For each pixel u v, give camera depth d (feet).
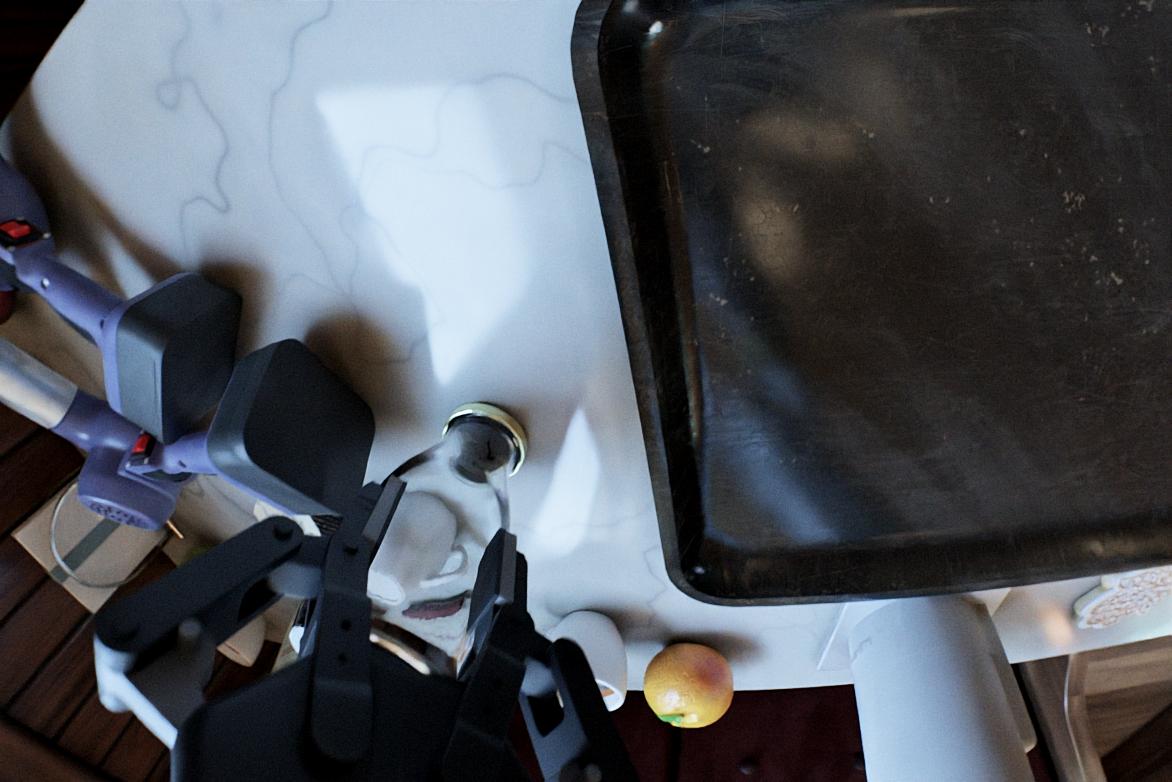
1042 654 0.968
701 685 0.977
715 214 0.563
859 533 0.814
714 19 0.433
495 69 0.513
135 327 0.587
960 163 0.458
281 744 0.239
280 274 0.736
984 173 0.456
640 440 0.796
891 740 0.698
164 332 0.603
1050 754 1.442
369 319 0.757
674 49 0.459
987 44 0.377
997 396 0.610
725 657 1.147
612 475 0.851
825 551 0.835
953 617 0.795
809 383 0.668
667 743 2.098
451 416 0.802
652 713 2.244
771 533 0.851
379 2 0.477
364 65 0.526
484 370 0.774
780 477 0.774
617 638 1.056
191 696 0.240
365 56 0.519
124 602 0.237
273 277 0.742
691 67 0.471
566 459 0.849
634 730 2.191
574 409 0.785
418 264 0.685
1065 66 0.362
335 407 0.775
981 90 0.406
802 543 0.847
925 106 0.434
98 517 1.182
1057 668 1.478
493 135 0.562
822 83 0.450
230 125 0.593
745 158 0.518
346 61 0.525
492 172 0.590
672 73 0.477
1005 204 0.467
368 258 0.693
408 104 0.551
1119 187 0.410
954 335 0.578
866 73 0.432
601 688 1.059
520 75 0.514
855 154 0.486
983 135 0.432
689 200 0.560
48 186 0.702
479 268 0.673
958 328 0.571
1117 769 6.153
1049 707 1.501
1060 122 0.396
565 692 0.416
